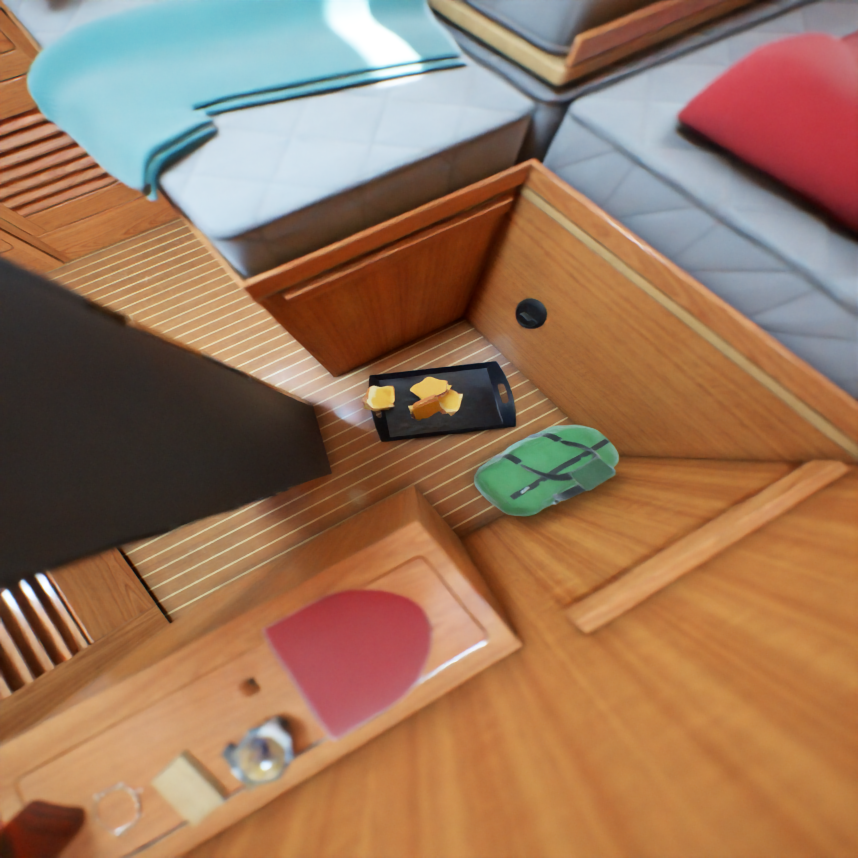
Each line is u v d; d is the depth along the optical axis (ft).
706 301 1.197
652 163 1.079
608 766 0.696
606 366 1.892
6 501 0.528
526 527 2.087
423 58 1.163
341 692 1.077
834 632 0.727
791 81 0.844
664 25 1.119
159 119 1.095
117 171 1.200
